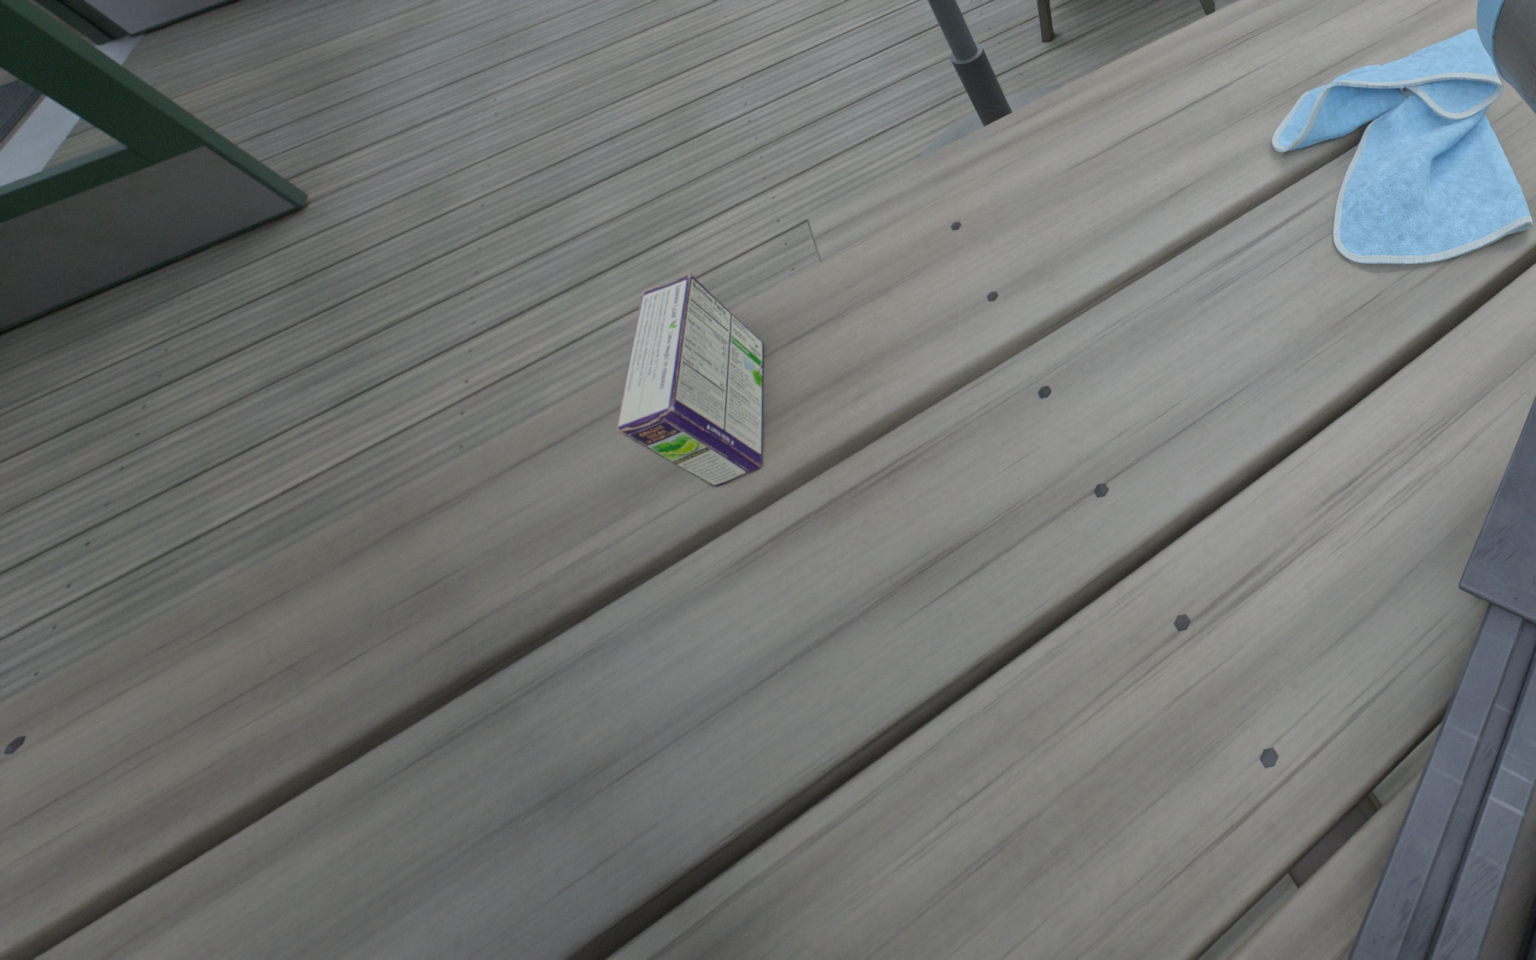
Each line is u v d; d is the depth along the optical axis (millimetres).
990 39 1789
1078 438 393
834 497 364
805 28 1830
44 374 1102
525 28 1853
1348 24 636
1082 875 264
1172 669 318
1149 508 369
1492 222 488
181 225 1264
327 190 1436
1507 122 558
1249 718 305
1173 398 411
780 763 283
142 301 1220
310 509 974
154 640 293
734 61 1741
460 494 352
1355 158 527
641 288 1283
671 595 326
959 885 259
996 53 1753
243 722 274
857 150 1536
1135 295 457
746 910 249
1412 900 235
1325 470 384
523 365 1164
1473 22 637
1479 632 297
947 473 377
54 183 1118
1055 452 387
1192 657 321
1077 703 306
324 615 307
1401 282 465
